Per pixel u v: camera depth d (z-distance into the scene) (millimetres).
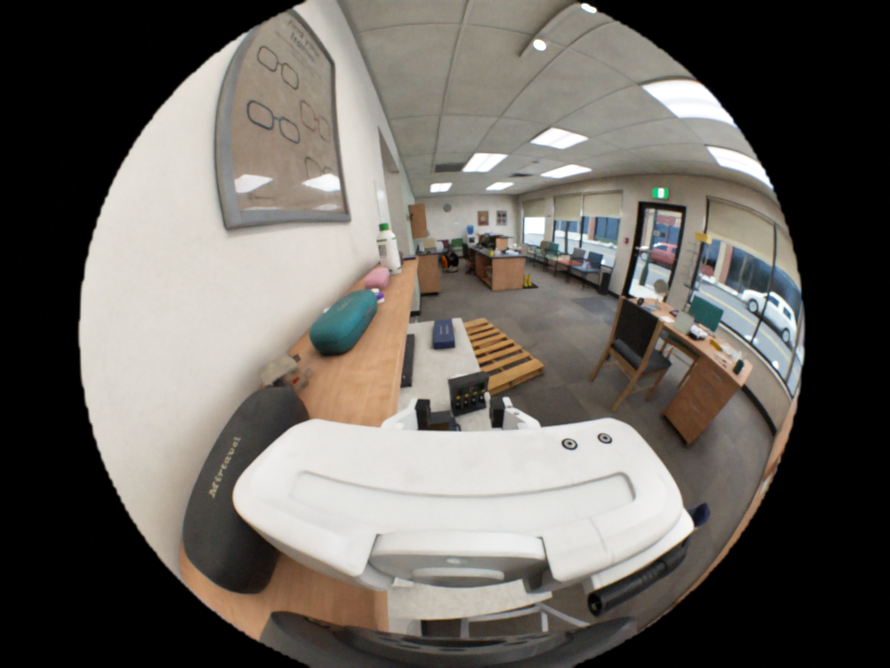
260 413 108
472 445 84
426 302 3760
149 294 59
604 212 3079
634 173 1938
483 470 69
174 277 86
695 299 1173
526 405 1534
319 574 51
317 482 62
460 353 941
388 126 1330
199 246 111
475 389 577
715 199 741
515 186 4942
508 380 1671
